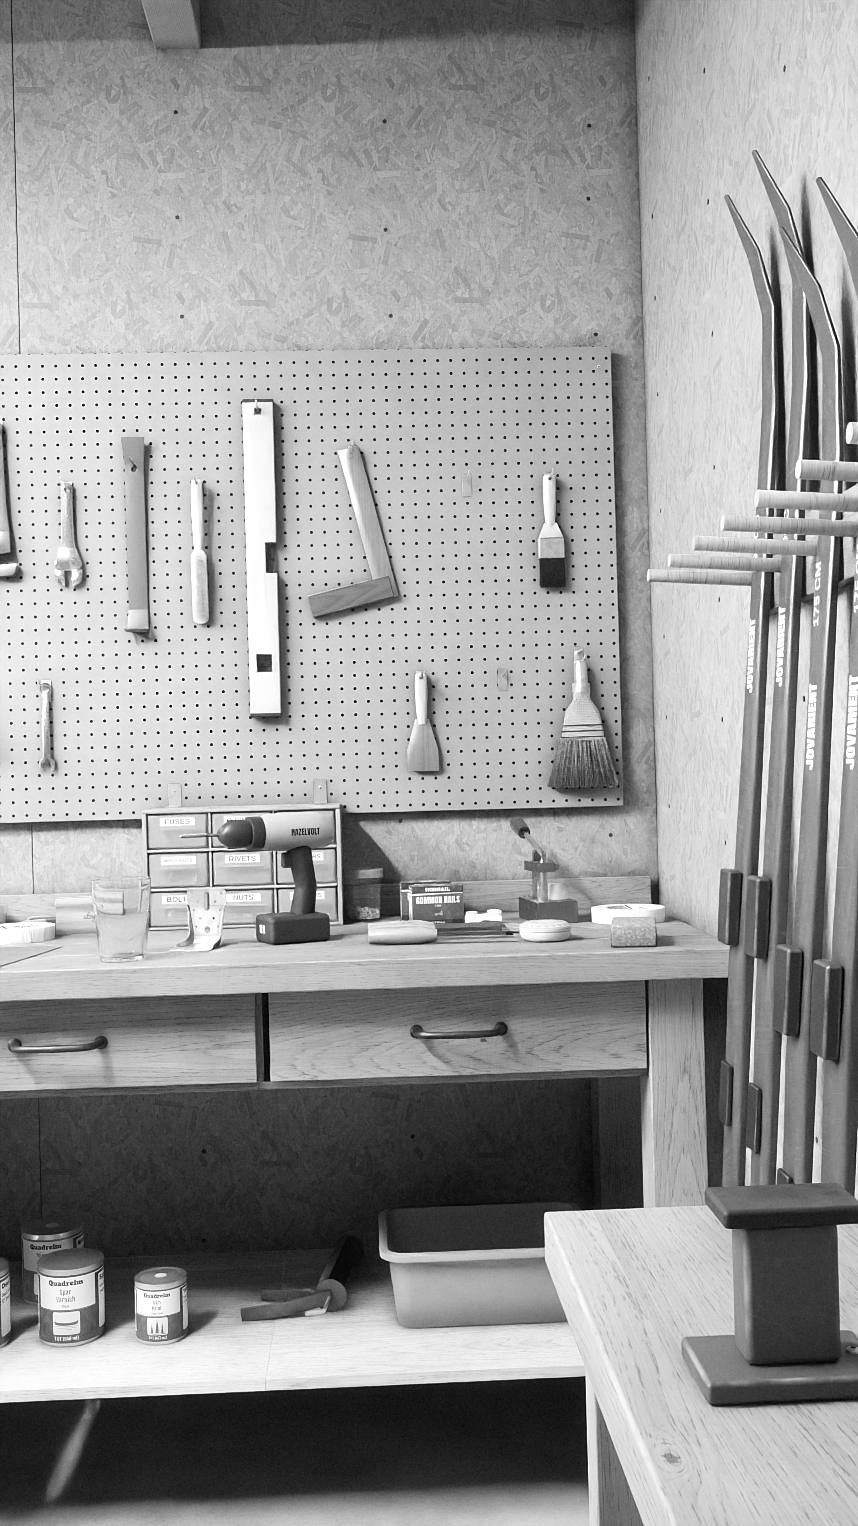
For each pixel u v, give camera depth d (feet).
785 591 5.675
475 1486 7.457
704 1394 2.297
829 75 5.393
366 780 8.803
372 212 8.912
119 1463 7.814
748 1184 6.990
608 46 8.985
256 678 8.695
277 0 8.897
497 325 8.940
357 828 8.877
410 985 6.722
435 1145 8.882
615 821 8.947
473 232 8.938
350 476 8.782
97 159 8.841
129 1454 7.915
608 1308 2.707
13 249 8.815
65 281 8.827
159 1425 8.262
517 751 8.845
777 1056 5.590
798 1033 5.167
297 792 8.785
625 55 8.989
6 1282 7.391
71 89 8.838
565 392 8.876
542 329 8.952
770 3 6.116
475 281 8.936
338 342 8.896
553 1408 8.345
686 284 7.787
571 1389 8.595
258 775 8.775
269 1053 7.312
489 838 8.912
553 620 8.861
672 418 8.218
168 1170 8.810
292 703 8.788
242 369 8.791
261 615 8.699
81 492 8.743
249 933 7.980
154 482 8.762
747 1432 2.189
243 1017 6.855
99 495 8.747
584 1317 2.702
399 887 8.807
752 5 6.386
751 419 6.579
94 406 8.750
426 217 8.926
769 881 5.592
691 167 7.603
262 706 8.695
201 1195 8.818
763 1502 1.980
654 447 8.734
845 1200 2.347
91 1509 7.327
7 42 8.823
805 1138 5.150
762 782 6.557
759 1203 2.343
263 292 8.879
